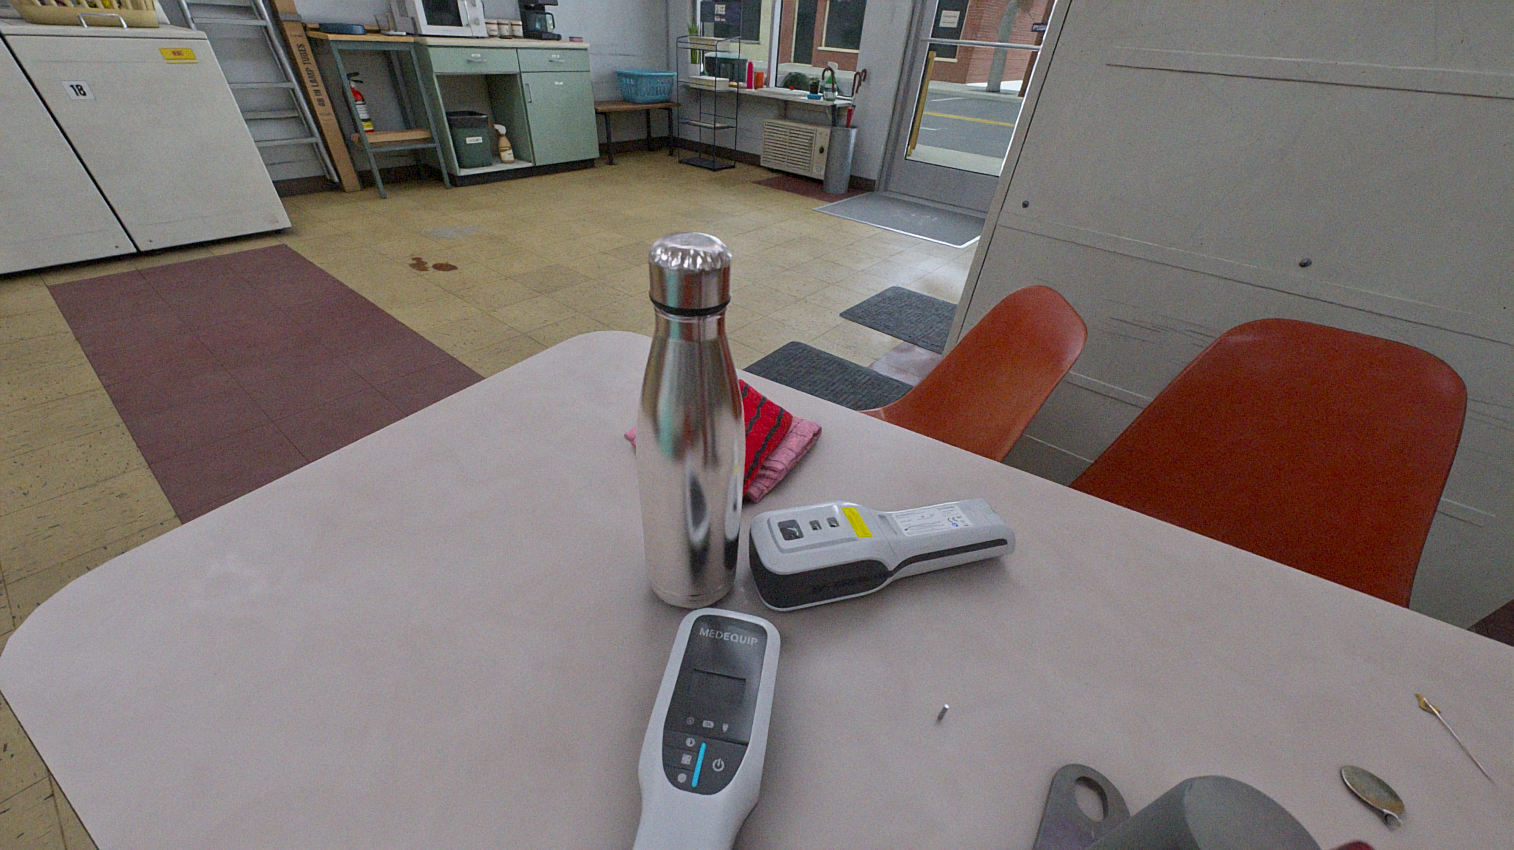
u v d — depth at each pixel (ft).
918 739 1.121
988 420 2.678
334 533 1.461
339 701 1.115
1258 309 2.666
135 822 0.935
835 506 1.377
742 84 15.997
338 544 1.433
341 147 12.121
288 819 0.951
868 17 13.607
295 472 1.638
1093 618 1.384
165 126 8.438
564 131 14.622
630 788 1.019
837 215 13.329
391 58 12.291
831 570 1.268
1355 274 2.410
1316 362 2.386
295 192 12.128
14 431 5.373
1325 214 2.385
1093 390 3.302
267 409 5.889
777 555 1.254
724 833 0.810
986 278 3.408
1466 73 2.001
